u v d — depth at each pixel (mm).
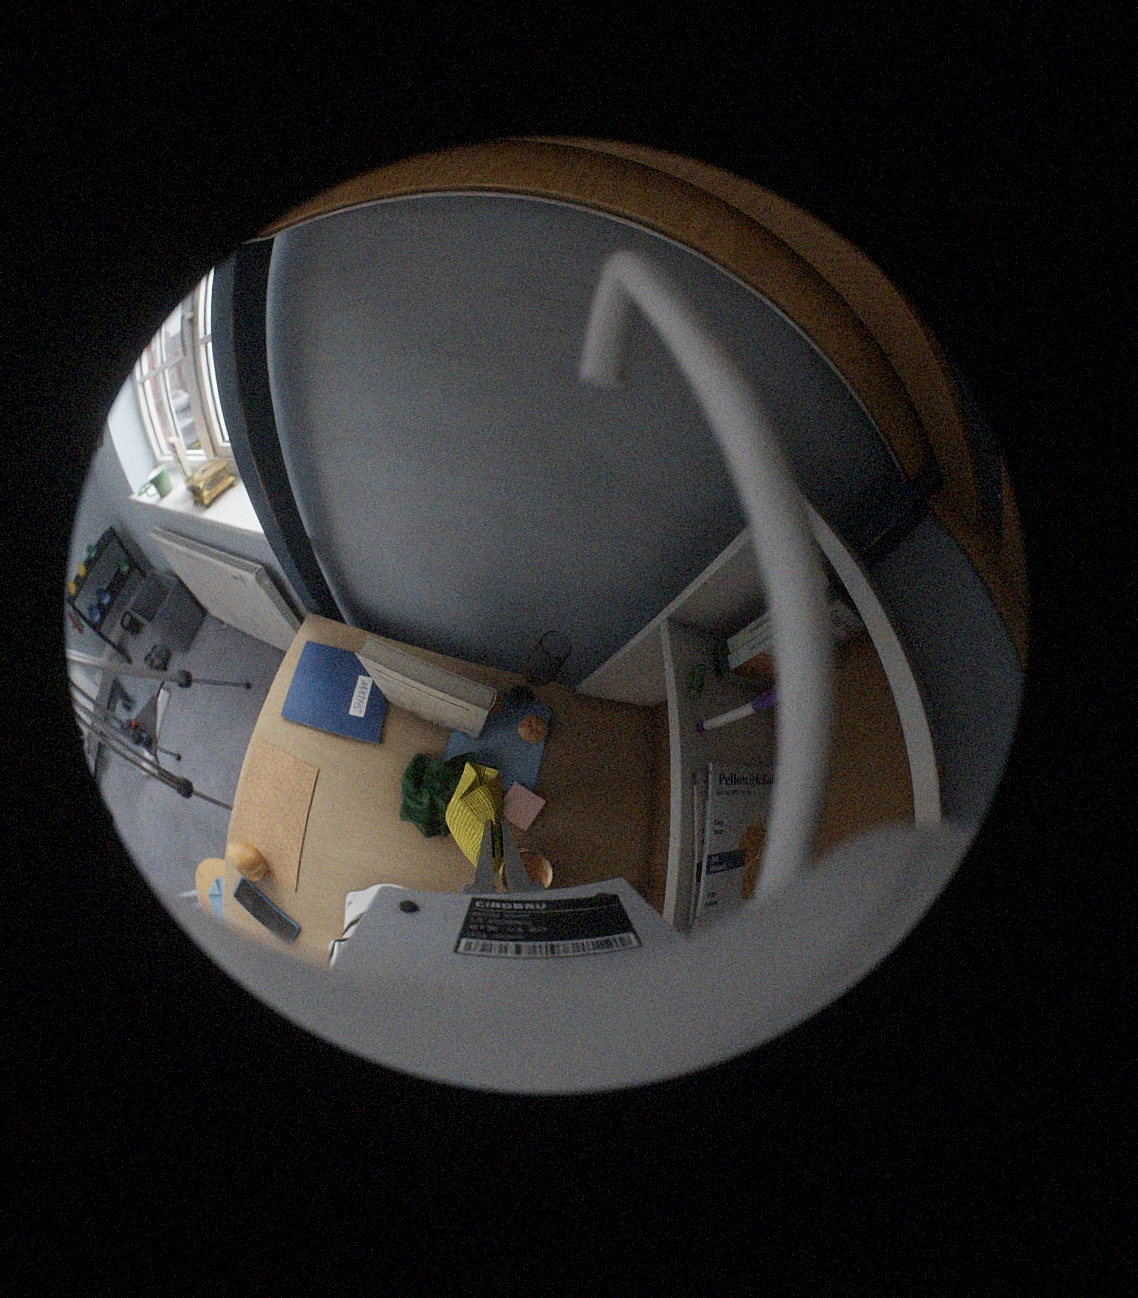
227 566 464
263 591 547
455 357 224
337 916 227
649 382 232
